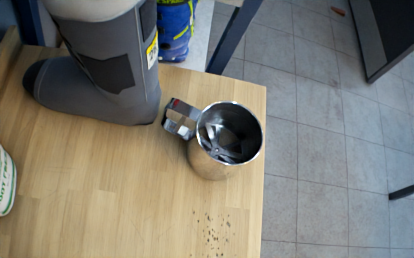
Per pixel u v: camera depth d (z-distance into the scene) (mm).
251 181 583
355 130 1791
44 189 467
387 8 1738
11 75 494
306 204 1551
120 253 479
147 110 484
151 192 523
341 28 2048
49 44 765
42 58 523
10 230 429
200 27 986
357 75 1943
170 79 592
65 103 468
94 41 314
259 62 1715
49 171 477
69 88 444
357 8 2065
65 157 493
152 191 524
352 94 1872
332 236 1546
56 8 262
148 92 448
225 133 586
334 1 2137
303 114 1702
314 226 1531
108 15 277
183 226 523
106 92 431
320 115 1737
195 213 535
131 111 478
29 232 440
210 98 606
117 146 526
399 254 1652
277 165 1563
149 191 522
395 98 2011
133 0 276
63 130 503
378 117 1892
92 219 480
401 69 2147
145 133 548
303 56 1835
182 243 515
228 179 570
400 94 2046
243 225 555
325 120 1739
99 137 520
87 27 291
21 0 451
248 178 582
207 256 520
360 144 1773
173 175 542
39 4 598
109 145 522
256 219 565
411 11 1523
